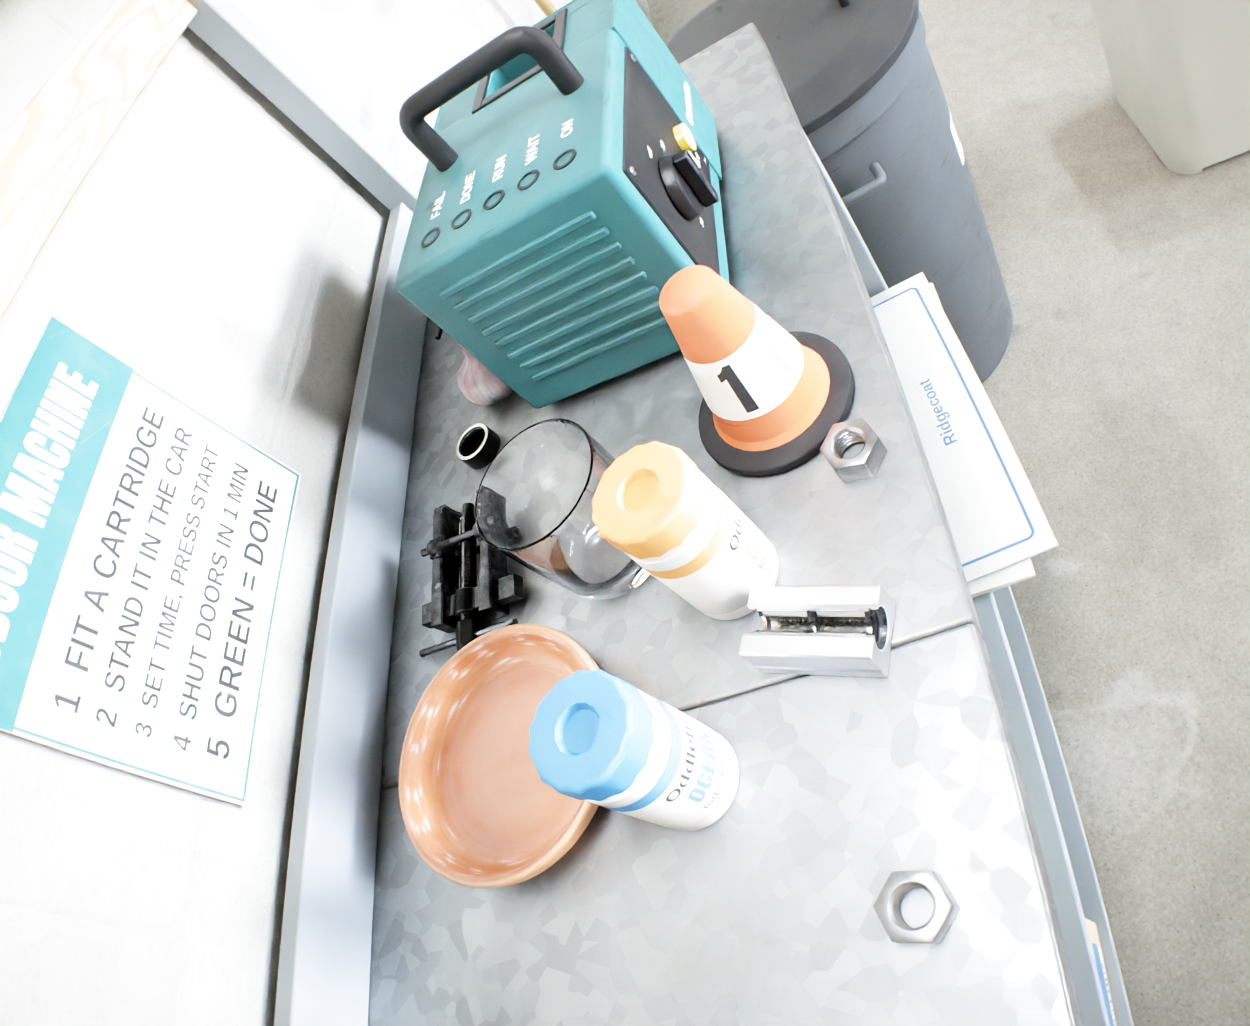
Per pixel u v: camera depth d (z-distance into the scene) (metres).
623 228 0.486
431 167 0.591
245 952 0.454
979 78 1.808
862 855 0.363
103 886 0.399
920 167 1.080
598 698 0.360
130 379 0.526
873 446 0.446
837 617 0.412
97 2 0.607
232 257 0.662
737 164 0.659
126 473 0.501
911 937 0.320
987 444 0.820
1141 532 1.171
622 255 0.504
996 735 0.354
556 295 0.530
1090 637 1.150
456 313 0.549
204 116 0.685
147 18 0.608
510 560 0.591
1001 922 0.316
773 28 1.059
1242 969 0.843
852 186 1.059
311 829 0.496
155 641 0.478
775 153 0.638
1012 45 1.796
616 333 0.563
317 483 0.662
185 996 0.411
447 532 0.610
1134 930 0.939
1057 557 1.234
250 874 0.480
